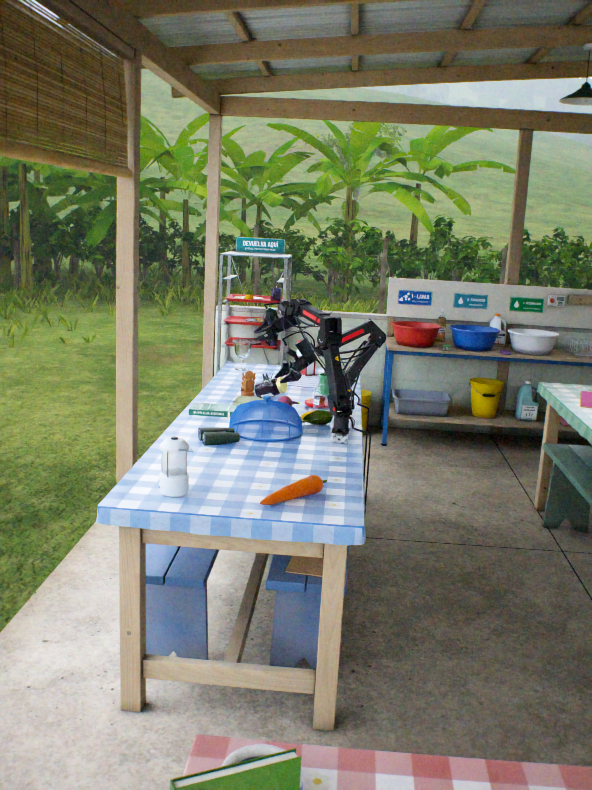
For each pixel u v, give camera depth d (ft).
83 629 9.890
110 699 8.484
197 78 16.223
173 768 7.459
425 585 11.616
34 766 7.356
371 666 9.407
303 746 4.227
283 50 15.200
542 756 7.872
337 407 10.144
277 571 8.620
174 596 8.954
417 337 18.303
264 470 8.862
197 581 8.339
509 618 10.727
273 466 9.020
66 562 11.749
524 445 19.434
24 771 7.278
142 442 18.071
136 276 12.626
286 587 8.388
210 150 19.334
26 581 11.071
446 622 10.547
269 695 8.725
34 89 8.354
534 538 13.580
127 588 7.972
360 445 10.039
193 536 7.850
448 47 14.955
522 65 18.414
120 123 11.475
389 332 19.952
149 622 9.051
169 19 13.921
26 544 12.519
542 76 18.432
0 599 10.513
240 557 12.265
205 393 12.488
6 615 10.108
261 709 8.463
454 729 8.266
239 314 20.187
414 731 8.207
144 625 8.236
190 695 8.645
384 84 18.754
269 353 20.348
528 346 18.195
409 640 10.044
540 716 8.544
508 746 8.015
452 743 8.033
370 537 13.302
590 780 4.035
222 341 20.375
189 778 2.899
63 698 8.446
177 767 7.476
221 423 10.752
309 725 8.230
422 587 11.548
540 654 9.830
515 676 9.315
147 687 8.746
